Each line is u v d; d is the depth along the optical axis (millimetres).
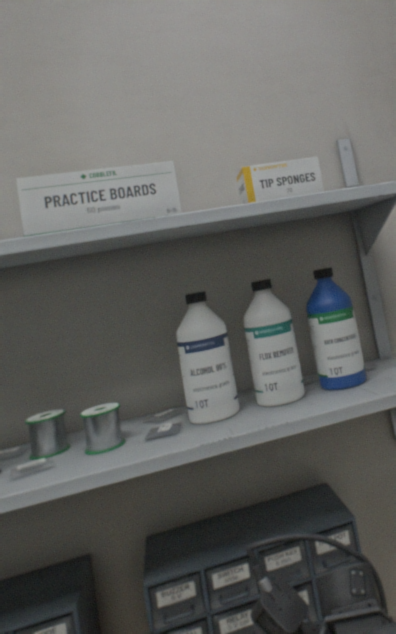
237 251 1064
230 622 819
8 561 899
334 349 910
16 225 975
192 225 794
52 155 1007
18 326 953
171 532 948
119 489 954
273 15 1155
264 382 882
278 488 1018
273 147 1112
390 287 1129
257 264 1070
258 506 988
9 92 1005
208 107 1092
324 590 574
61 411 859
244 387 1030
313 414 797
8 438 924
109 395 972
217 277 1047
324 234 1112
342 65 1177
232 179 1082
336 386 906
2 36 1017
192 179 1063
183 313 1023
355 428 1069
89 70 1046
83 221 802
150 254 1024
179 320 1019
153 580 806
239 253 1064
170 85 1080
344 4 1199
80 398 960
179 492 976
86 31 1055
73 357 967
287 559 852
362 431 1072
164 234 863
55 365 958
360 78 1182
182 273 1033
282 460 1027
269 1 1157
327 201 847
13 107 1003
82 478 711
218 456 1001
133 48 1073
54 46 1037
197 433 807
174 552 877
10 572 897
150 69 1075
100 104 1042
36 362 951
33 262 956
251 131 1106
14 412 932
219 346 869
